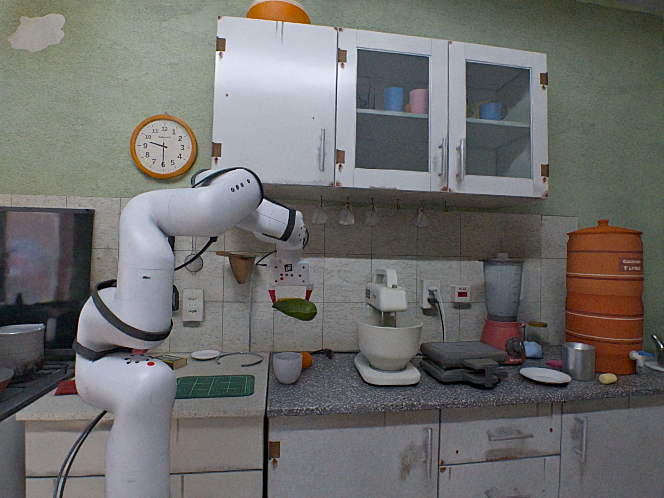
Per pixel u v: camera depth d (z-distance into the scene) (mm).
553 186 1653
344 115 1199
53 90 1353
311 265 1474
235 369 1214
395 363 1106
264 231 841
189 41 1434
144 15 1409
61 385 989
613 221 1696
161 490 555
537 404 1059
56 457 860
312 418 963
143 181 1395
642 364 1151
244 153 1149
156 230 592
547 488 1059
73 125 1362
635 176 1722
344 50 1203
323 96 1190
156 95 1410
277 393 1015
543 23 1668
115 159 1382
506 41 1636
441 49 1255
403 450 997
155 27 1415
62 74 1359
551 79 1666
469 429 1026
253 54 1160
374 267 1511
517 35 1646
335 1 1523
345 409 940
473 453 1026
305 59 1184
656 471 1118
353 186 1199
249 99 1155
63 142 1355
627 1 1705
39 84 1346
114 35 1390
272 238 937
